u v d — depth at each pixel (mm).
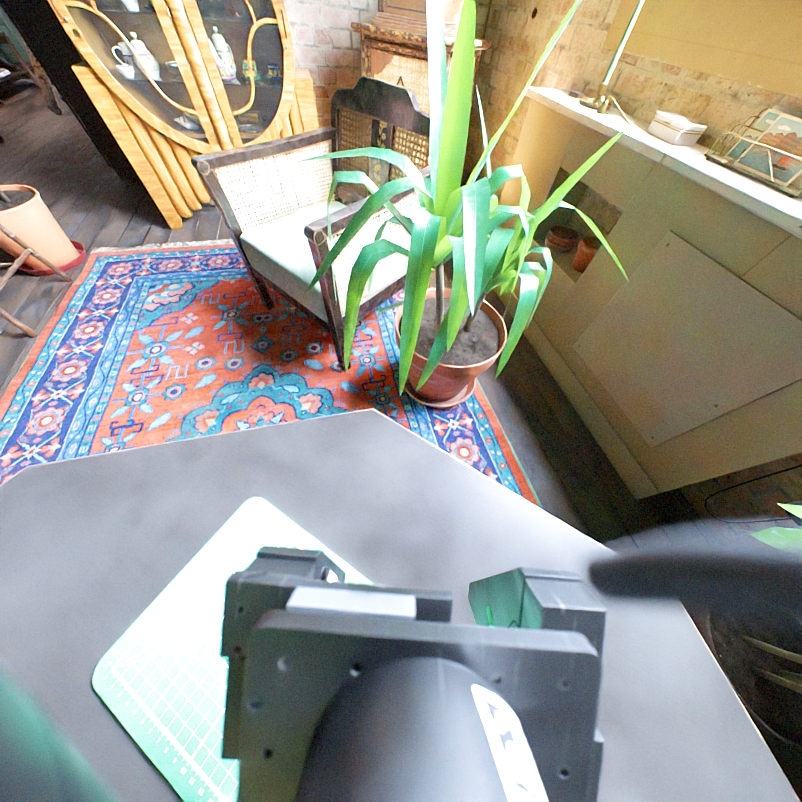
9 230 1251
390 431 366
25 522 274
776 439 698
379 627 77
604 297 1075
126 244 1725
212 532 285
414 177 581
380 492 322
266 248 1089
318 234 756
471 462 1114
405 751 55
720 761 227
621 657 258
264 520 293
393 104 991
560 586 109
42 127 2675
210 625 244
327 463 335
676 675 255
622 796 212
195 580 260
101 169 2272
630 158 896
